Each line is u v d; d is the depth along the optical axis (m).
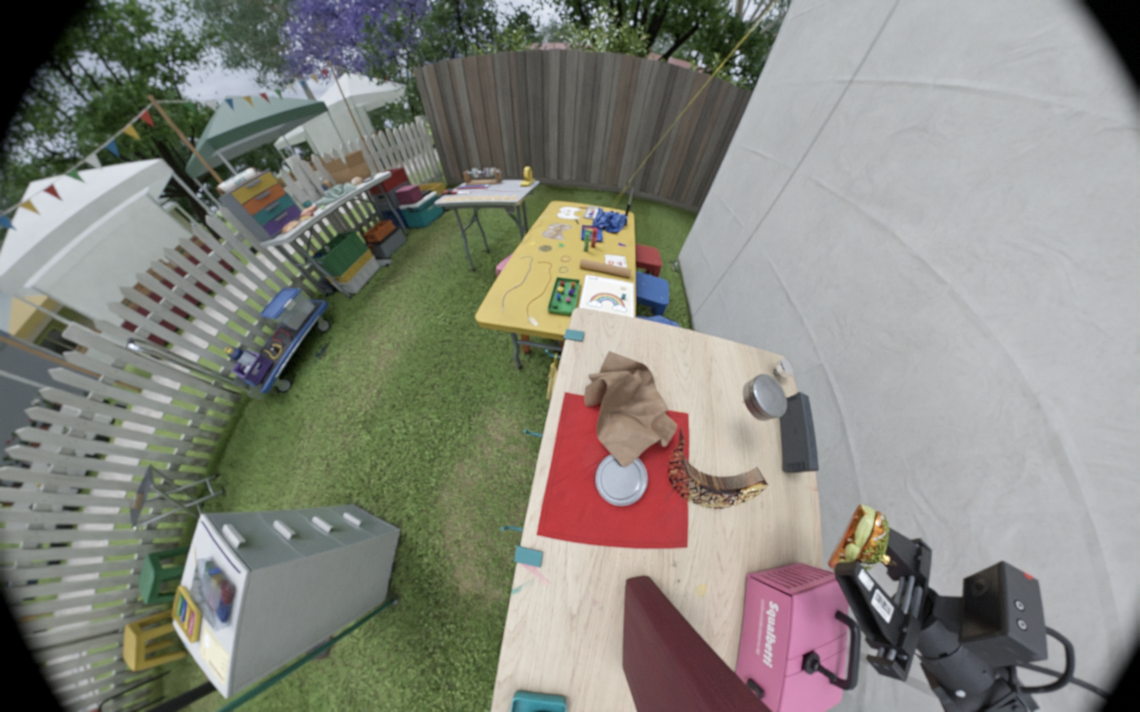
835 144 0.287
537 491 0.271
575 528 0.250
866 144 0.207
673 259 1.834
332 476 0.734
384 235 1.487
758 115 0.564
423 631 0.491
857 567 0.081
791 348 0.532
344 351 1.088
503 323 0.696
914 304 0.190
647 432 0.279
